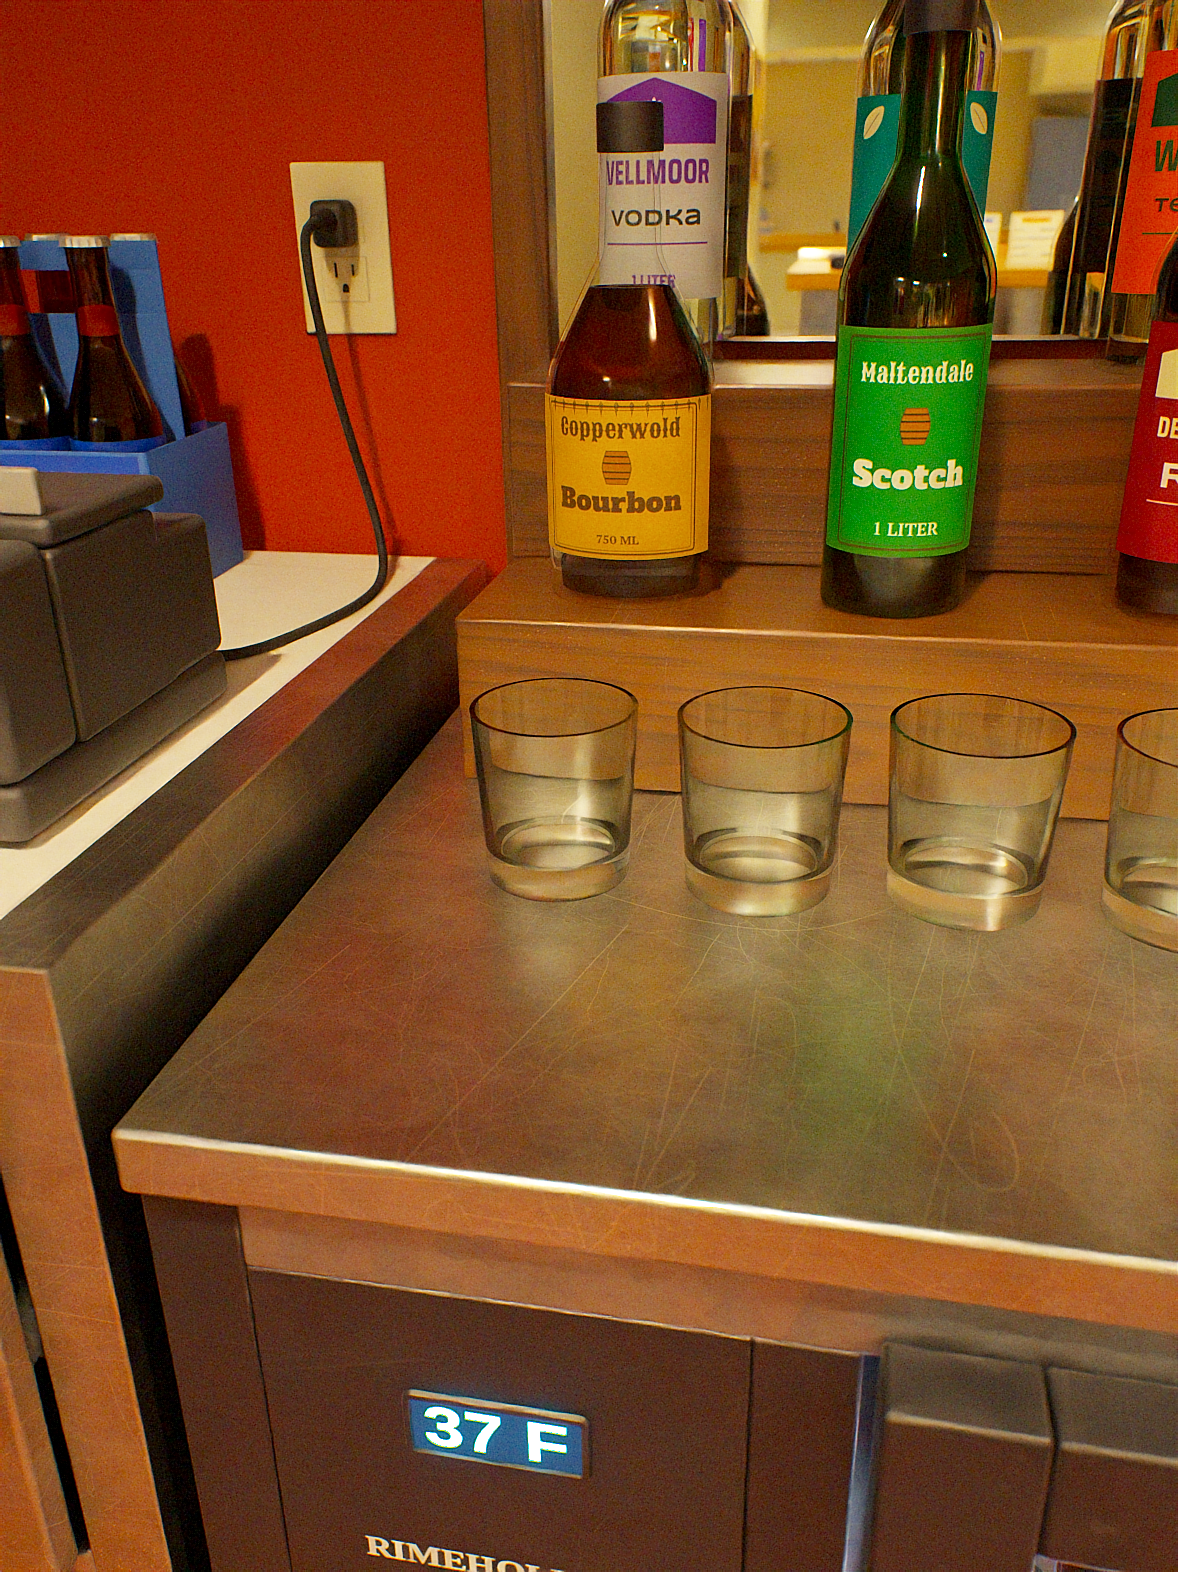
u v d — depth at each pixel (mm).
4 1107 506
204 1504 582
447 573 972
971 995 556
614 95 763
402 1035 536
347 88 911
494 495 1008
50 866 549
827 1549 516
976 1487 439
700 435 707
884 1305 460
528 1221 461
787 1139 473
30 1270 541
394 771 832
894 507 687
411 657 850
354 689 754
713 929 609
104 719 606
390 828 714
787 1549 520
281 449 1027
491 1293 496
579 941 601
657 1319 484
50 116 959
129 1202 544
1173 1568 436
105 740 609
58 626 570
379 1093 501
